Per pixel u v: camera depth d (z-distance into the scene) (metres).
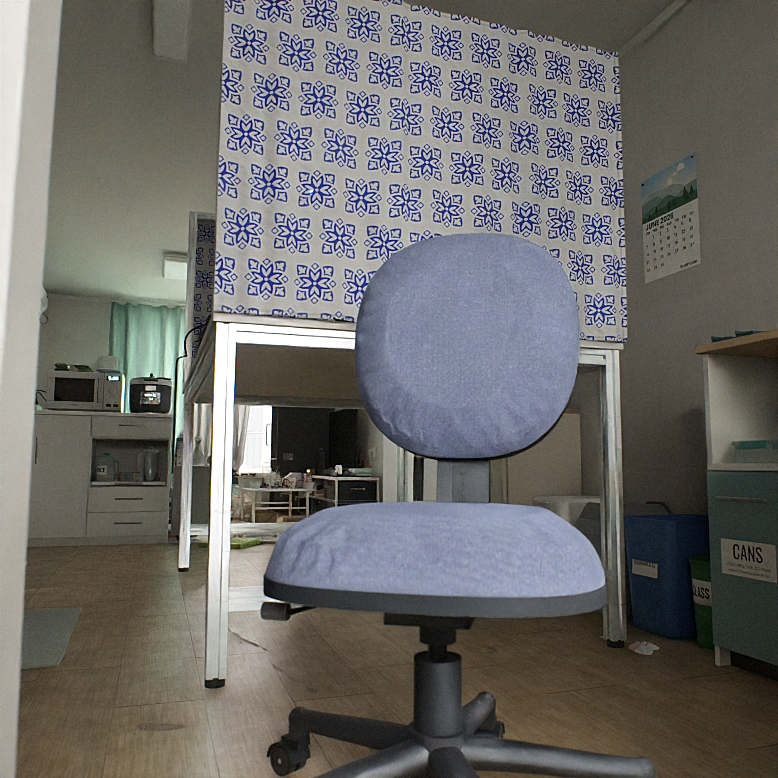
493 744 0.963
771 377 1.947
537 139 2.020
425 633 0.978
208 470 4.584
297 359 2.293
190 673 1.714
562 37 2.821
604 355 2.060
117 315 7.295
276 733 1.336
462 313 1.294
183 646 1.967
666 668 1.773
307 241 1.759
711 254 2.389
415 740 0.955
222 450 1.673
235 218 1.711
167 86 3.206
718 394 1.877
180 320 7.549
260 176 1.740
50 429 4.296
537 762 0.947
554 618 2.355
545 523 0.874
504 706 1.493
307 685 1.629
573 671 1.748
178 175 4.208
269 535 4.729
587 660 1.847
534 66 2.044
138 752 1.240
